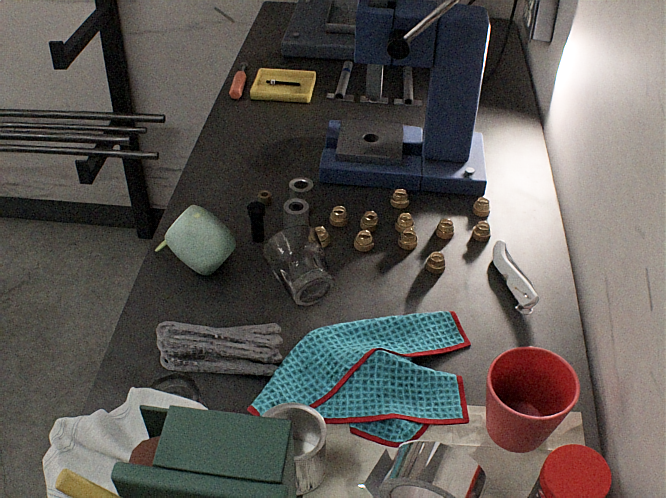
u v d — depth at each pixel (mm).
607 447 825
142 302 984
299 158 1249
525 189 1201
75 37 1644
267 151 1263
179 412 361
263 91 1416
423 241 1095
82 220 2396
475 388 888
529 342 947
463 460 697
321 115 1357
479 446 823
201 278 1023
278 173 1215
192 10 1831
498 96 1435
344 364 882
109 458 790
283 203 1155
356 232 1106
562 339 951
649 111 785
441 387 881
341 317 975
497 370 812
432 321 954
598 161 989
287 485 361
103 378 882
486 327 966
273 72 1456
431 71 1103
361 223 1106
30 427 1783
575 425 844
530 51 1561
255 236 1075
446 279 1034
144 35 1894
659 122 751
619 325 840
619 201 882
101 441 769
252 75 1471
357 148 1189
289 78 1458
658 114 754
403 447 732
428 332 943
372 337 939
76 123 2120
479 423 848
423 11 1029
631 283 812
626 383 790
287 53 1525
